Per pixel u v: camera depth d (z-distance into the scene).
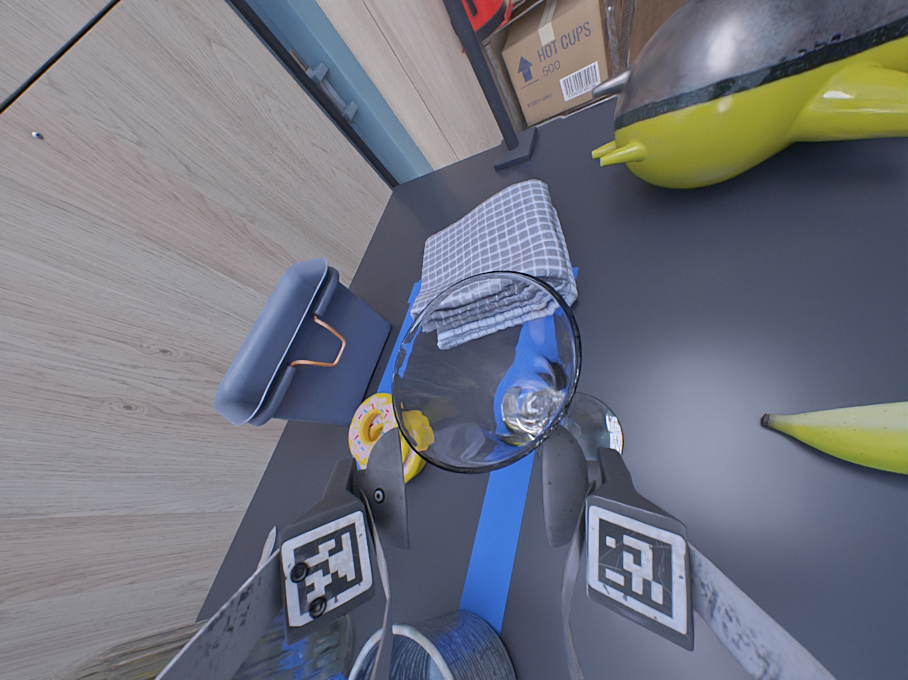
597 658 0.192
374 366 0.431
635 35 1.534
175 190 0.486
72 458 0.428
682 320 0.244
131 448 0.473
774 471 0.183
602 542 0.068
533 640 0.212
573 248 0.333
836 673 0.146
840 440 0.159
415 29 0.877
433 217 0.524
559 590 0.216
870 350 0.182
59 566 0.428
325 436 0.436
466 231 0.348
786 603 0.162
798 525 0.170
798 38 0.175
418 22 0.886
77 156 0.409
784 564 0.167
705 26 0.191
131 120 0.444
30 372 0.395
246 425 0.595
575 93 1.252
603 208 0.333
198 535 0.551
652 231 0.290
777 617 0.161
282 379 0.313
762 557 0.172
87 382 0.432
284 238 0.620
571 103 1.290
